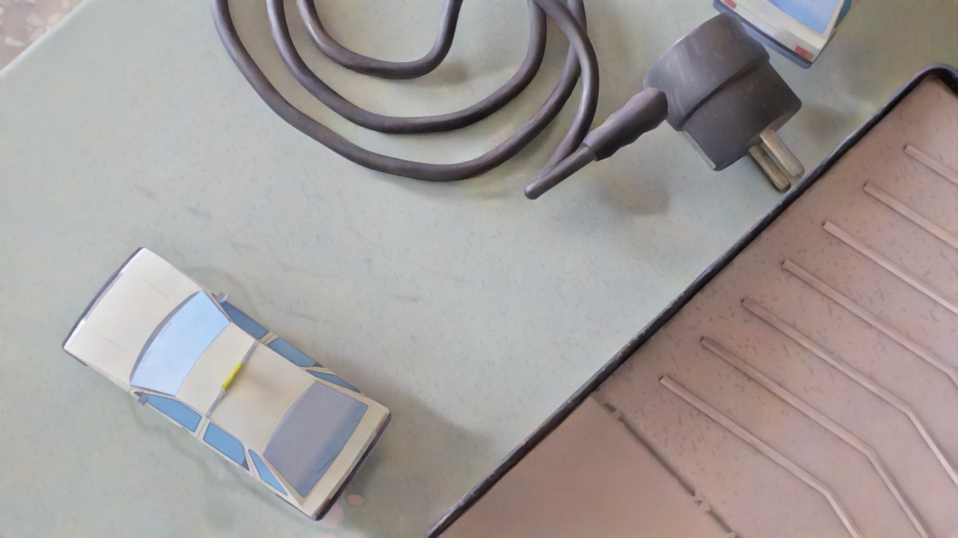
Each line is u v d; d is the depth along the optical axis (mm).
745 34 425
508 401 422
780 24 441
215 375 387
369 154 435
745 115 414
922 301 412
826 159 408
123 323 400
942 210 417
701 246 440
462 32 455
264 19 452
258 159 438
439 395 421
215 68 446
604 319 431
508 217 438
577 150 429
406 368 423
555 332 429
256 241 431
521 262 435
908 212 415
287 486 387
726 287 416
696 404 409
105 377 416
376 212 436
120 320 401
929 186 418
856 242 415
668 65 421
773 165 437
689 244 440
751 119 414
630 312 432
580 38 444
